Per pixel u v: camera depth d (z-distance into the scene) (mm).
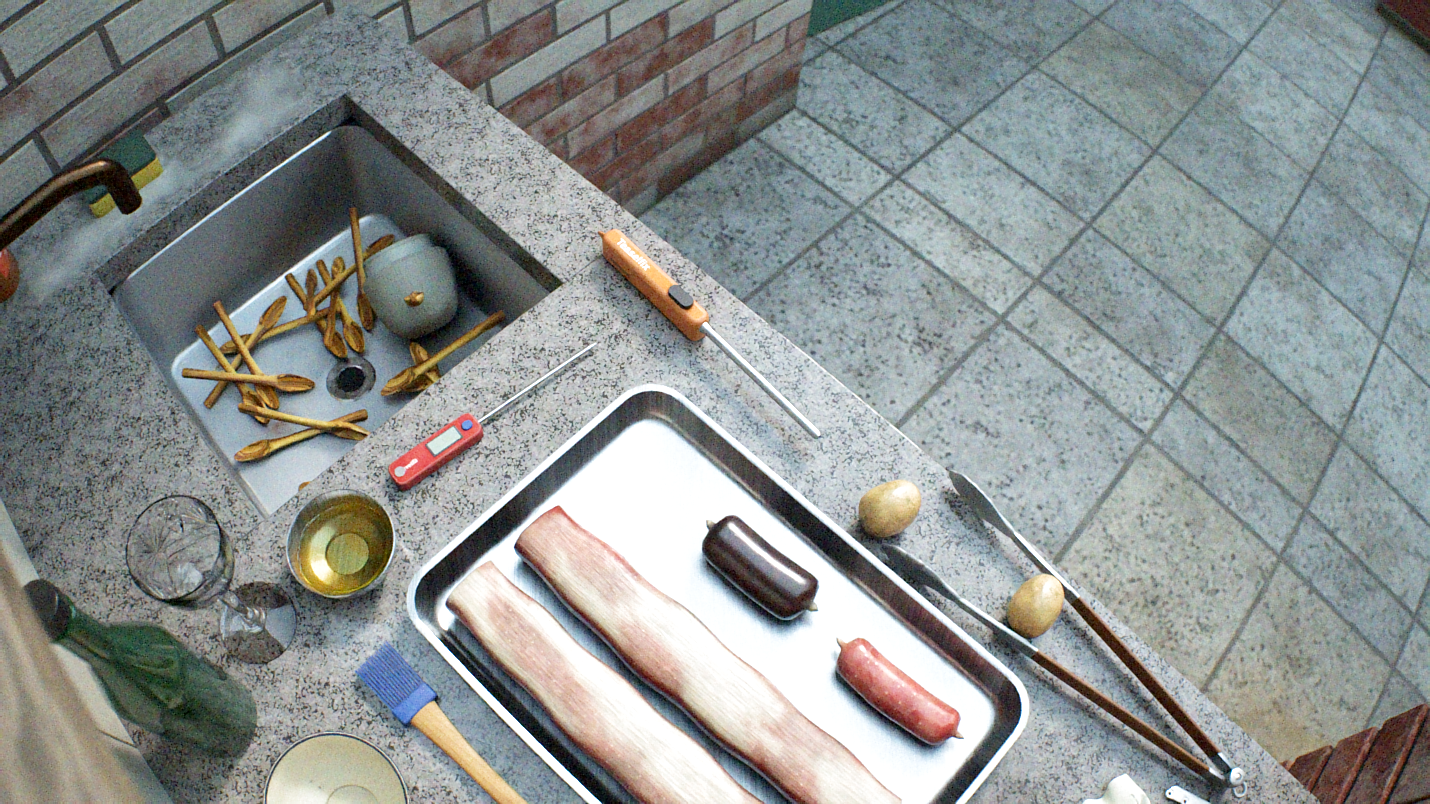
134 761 610
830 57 2376
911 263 2048
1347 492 1808
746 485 779
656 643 670
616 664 706
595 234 907
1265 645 1632
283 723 667
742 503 775
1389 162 2396
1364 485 1818
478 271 1029
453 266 1084
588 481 779
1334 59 2640
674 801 616
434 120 979
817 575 747
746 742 641
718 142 2117
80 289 859
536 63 1496
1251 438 1868
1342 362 1985
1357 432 1888
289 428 1013
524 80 1504
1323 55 2641
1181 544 1740
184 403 891
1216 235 2157
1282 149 2353
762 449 802
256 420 1015
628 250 861
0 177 868
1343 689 1580
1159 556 1727
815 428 785
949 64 2393
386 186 1087
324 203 1092
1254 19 2690
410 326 1016
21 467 756
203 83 1033
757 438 807
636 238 906
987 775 643
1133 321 2003
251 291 1088
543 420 807
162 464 768
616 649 680
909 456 804
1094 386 1914
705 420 779
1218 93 2446
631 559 748
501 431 801
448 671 698
